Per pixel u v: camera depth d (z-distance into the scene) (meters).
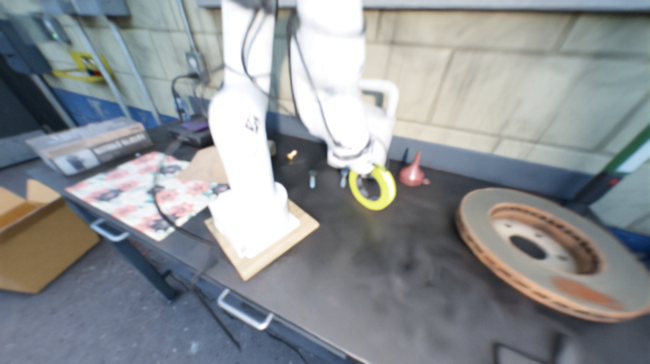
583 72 0.445
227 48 0.337
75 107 1.605
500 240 0.393
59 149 0.553
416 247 0.432
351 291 0.354
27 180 1.907
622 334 0.315
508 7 0.420
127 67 1.071
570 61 0.444
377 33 0.559
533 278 0.333
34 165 2.105
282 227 0.425
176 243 0.419
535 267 0.349
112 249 1.362
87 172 0.604
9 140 2.008
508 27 0.455
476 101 0.551
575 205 0.519
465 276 0.383
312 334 0.304
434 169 0.683
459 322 0.321
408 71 0.576
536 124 0.526
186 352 0.948
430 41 0.522
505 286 0.370
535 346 0.299
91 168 0.621
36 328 0.999
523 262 0.356
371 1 0.502
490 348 0.296
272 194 0.393
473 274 0.387
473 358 0.286
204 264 0.372
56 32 1.095
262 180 0.353
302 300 0.340
